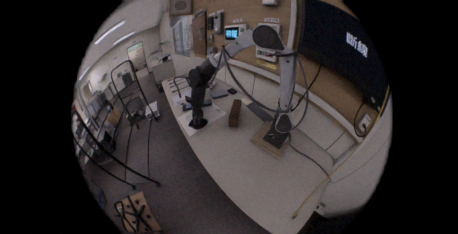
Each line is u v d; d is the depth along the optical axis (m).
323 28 0.127
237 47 0.220
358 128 0.175
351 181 0.196
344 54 0.120
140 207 0.455
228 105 0.622
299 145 0.419
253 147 0.421
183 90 0.761
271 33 0.153
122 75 2.696
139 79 3.613
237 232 0.530
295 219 0.176
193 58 1.153
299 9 0.158
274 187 0.292
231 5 0.345
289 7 0.180
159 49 3.448
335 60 0.162
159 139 1.314
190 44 0.971
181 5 0.463
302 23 0.174
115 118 1.306
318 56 0.208
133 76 3.375
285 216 0.197
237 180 0.319
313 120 0.406
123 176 0.701
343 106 0.230
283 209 0.221
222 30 0.518
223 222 0.625
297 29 0.235
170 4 0.379
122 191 0.509
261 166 0.358
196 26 0.671
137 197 0.579
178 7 0.465
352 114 0.197
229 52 0.236
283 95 0.268
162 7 1.036
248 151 0.407
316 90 0.316
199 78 0.304
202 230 0.520
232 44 0.218
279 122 0.315
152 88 2.598
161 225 0.424
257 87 0.619
